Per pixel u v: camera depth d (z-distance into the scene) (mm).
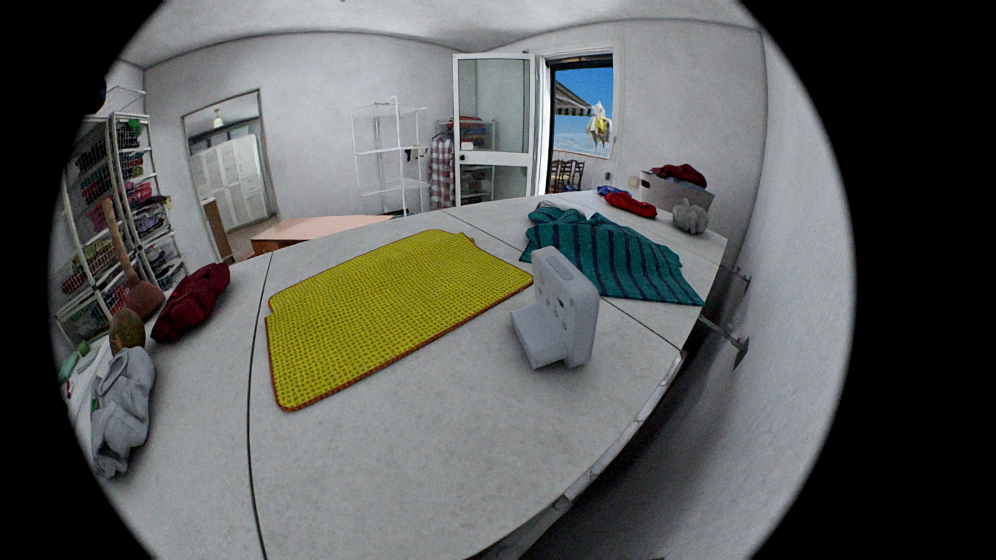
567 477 135
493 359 236
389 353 242
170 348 221
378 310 300
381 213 2813
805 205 108
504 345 251
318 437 164
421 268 380
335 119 2057
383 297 322
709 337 758
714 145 863
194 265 1856
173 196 1444
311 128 1982
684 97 891
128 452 73
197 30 612
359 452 157
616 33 1016
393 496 131
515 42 1803
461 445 165
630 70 1114
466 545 103
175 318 224
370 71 1951
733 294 624
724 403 210
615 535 193
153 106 863
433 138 2602
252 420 166
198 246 1817
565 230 393
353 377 215
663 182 856
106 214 163
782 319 135
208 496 94
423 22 1543
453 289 334
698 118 879
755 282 341
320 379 211
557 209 536
